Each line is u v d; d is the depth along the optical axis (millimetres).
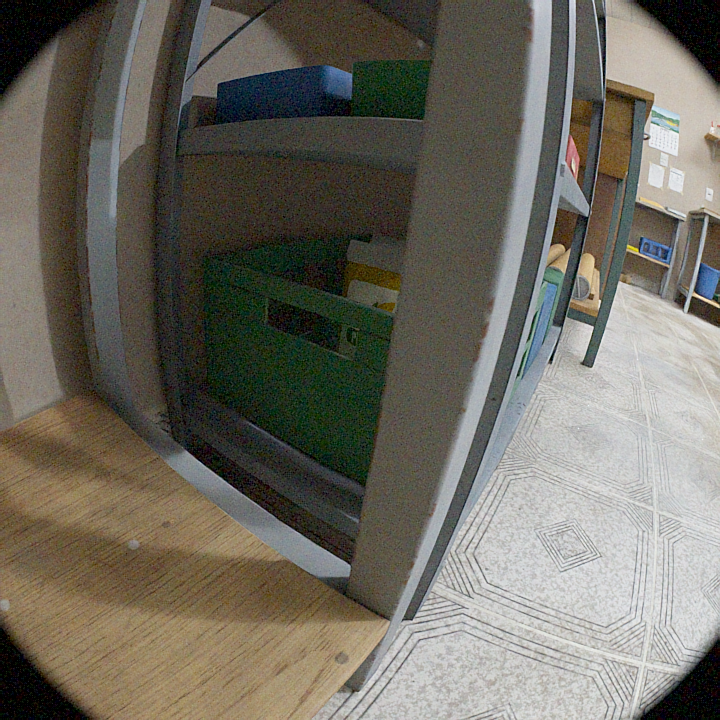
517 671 310
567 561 456
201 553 233
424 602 391
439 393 145
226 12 337
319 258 620
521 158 105
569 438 735
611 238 1741
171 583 206
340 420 395
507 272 128
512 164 106
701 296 2326
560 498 575
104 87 232
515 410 594
